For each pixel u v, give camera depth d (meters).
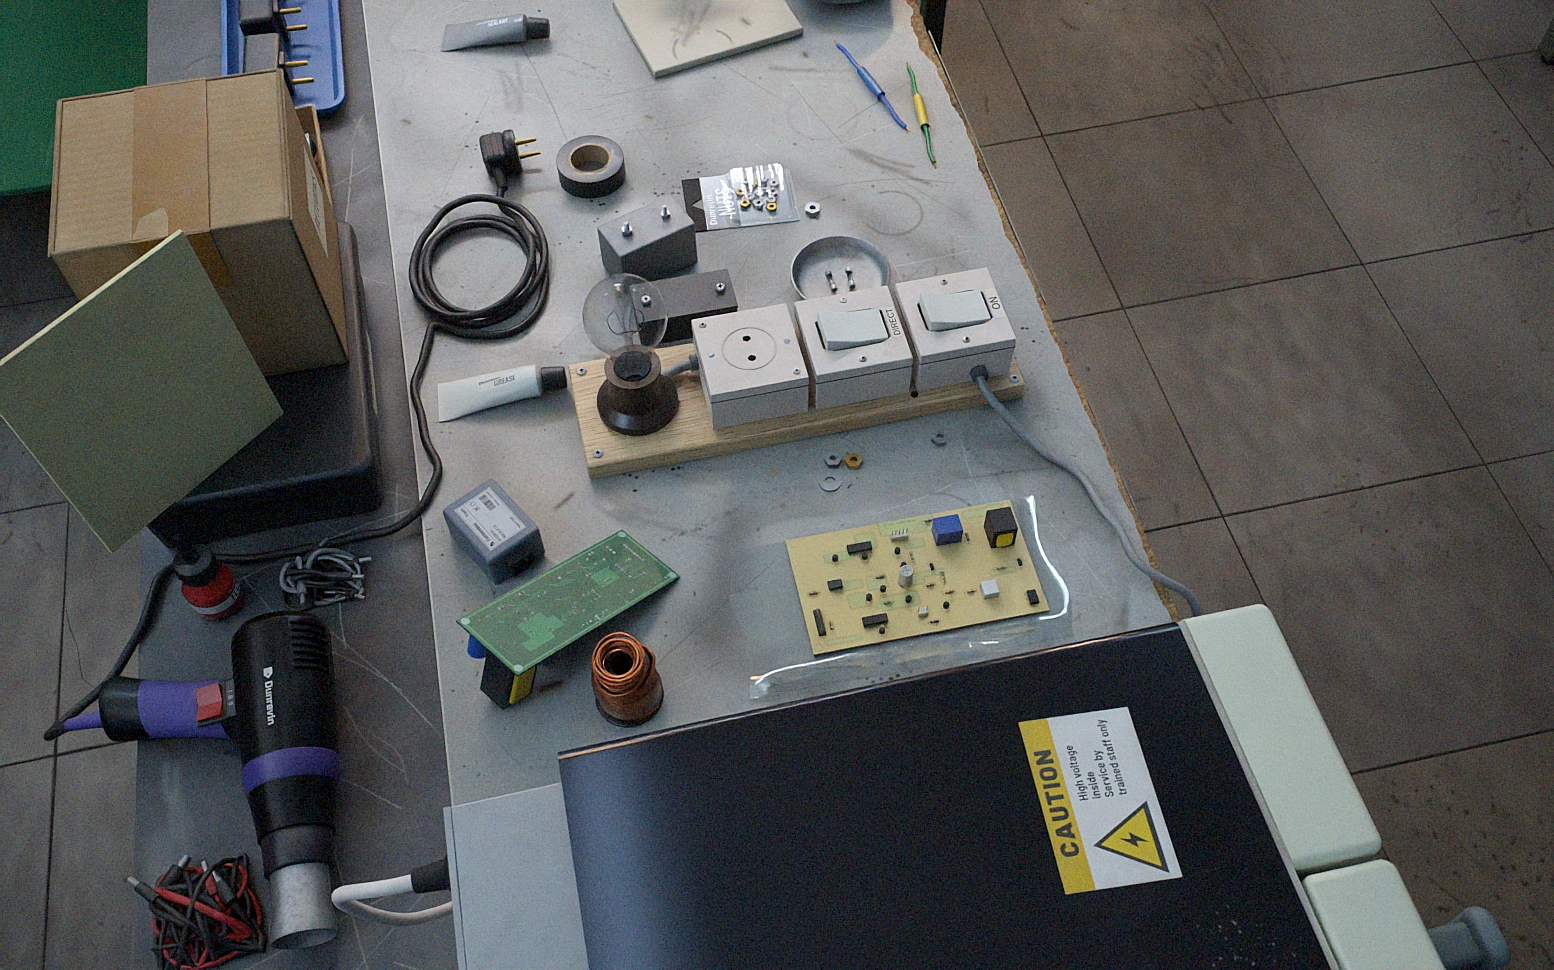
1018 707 0.651
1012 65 2.617
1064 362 1.142
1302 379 2.219
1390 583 2.020
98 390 0.909
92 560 2.048
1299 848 0.616
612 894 0.605
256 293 0.994
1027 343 1.153
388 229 1.234
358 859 0.929
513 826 0.636
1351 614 1.993
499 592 1.028
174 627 1.023
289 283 0.993
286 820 0.893
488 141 1.236
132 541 2.065
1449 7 2.695
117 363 0.911
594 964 0.589
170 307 0.924
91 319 0.882
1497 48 2.632
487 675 0.962
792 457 1.092
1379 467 2.128
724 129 1.290
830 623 1.006
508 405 1.120
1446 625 1.983
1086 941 0.593
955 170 1.260
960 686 0.657
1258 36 2.655
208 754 0.970
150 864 0.929
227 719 0.937
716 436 1.081
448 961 0.894
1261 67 2.609
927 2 2.146
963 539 1.046
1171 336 2.267
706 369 1.063
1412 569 2.032
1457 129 2.518
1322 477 2.118
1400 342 2.257
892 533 1.040
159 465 0.977
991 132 2.522
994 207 1.235
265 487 1.014
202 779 0.960
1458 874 1.793
